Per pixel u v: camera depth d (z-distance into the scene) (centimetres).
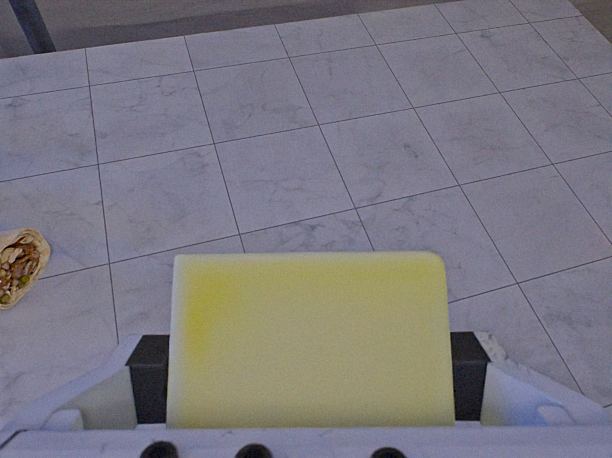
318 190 52.9
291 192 52.5
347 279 11.8
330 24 69.3
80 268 45.7
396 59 66.1
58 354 41.3
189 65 62.3
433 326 11.4
